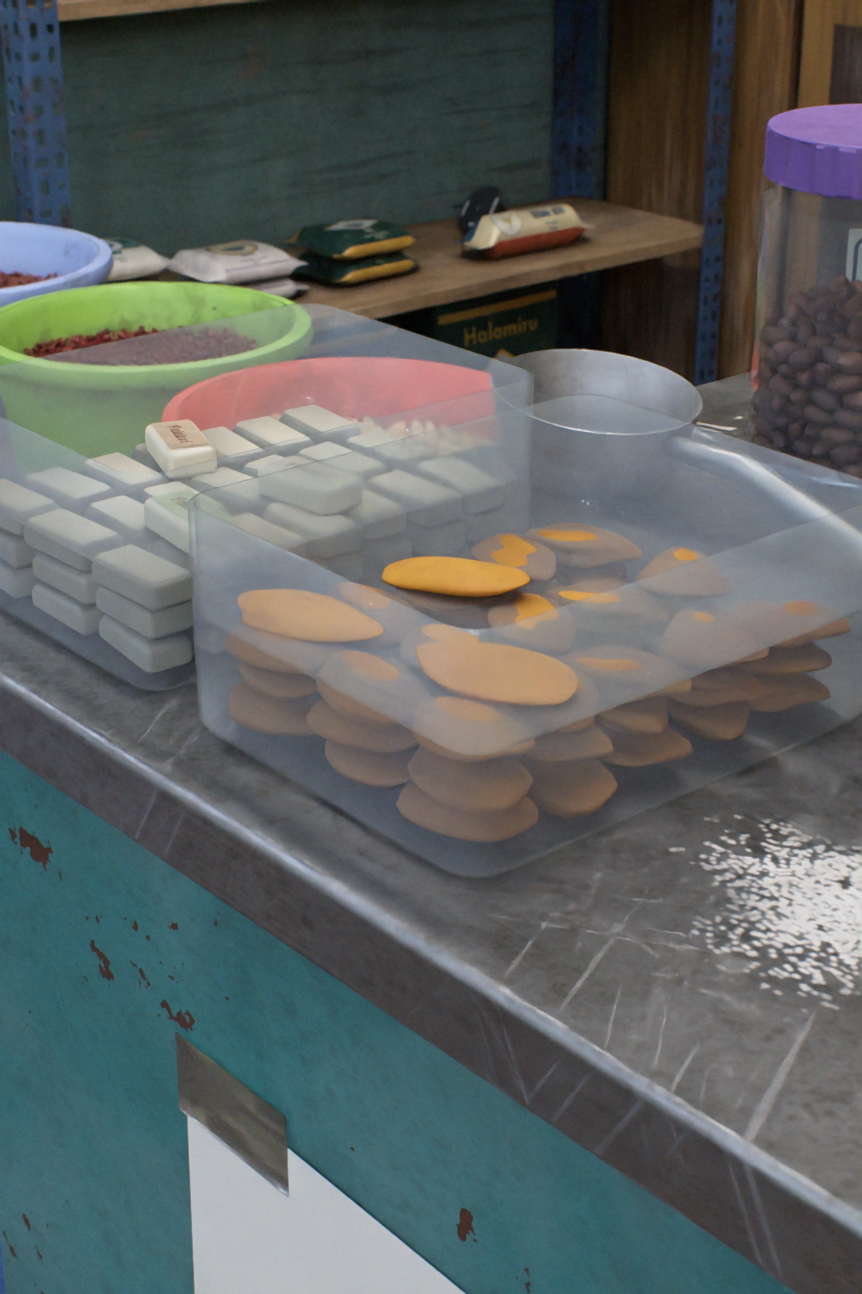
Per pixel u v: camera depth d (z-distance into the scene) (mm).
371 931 566
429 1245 614
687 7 2779
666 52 2827
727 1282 513
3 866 773
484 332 2677
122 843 696
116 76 2457
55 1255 830
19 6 2038
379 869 586
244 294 1675
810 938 552
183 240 2585
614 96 2921
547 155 2924
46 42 2065
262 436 811
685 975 538
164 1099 722
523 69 2848
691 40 2788
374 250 2496
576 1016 521
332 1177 647
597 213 2854
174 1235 743
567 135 2925
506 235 2603
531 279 2577
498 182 2882
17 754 705
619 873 584
